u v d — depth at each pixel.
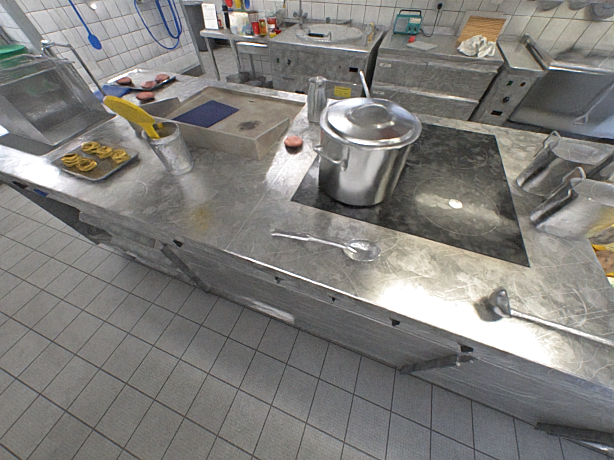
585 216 0.575
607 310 0.518
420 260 0.599
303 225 0.672
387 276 0.570
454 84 1.959
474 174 0.818
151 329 1.359
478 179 0.801
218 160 0.869
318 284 0.558
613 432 0.696
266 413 1.119
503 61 1.727
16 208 1.970
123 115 0.623
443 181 0.794
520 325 0.498
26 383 1.193
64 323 1.380
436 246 0.626
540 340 0.479
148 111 1.037
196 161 0.865
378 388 1.182
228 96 1.278
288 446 1.046
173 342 1.316
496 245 0.627
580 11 1.838
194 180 0.796
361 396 1.161
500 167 0.844
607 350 0.468
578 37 1.942
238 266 0.770
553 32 1.970
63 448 1.040
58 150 0.908
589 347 0.471
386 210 0.708
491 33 1.917
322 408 1.131
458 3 2.036
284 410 1.126
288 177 0.808
